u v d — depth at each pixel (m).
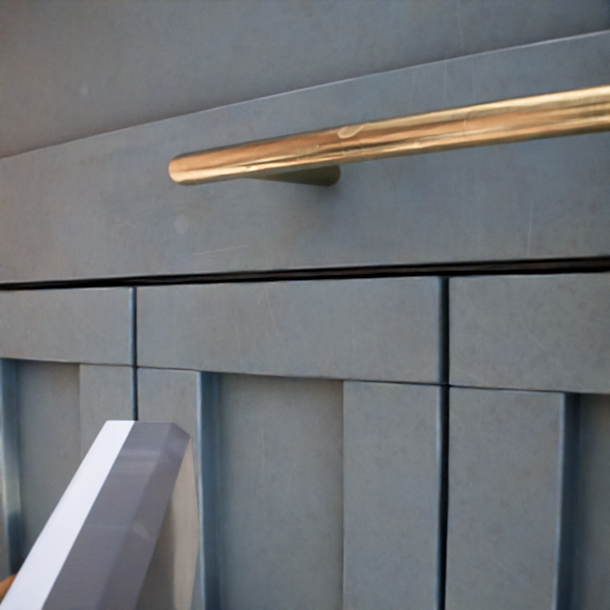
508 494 0.276
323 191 0.326
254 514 0.360
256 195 0.348
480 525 0.283
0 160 0.475
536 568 0.269
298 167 0.275
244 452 0.364
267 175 0.303
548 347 0.268
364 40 0.325
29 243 0.453
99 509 0.091
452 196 0.290
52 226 0.439
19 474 0.477
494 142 0.231
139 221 0.394
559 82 0.265
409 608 0.300
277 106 0.341
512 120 0.223
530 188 0.272
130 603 0.076
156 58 0.403
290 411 0.348
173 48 0.395
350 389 0.318
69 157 0.431
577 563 0.269
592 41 0.258
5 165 0.471
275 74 0.354
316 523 0.339
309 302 0.330
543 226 0.269
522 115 0.220
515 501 0.275
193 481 0.119
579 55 0.260
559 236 0.266
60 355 0.434
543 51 0.268
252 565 0.361
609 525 0.263
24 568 0.079
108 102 0.426
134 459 0.105
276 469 0.352
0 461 0.474
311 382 0.341
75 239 0.426
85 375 0.421
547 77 0.268
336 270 0.343
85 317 0.420
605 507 0.264
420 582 0.297
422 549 0.297
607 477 0.264
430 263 0.297
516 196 0.275
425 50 0.307
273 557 0.353
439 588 0.294
